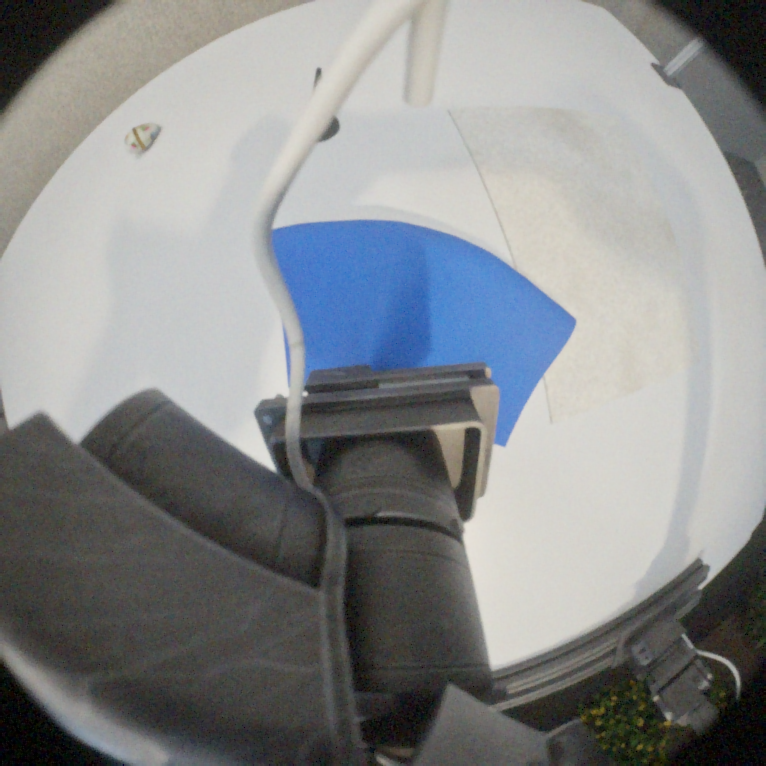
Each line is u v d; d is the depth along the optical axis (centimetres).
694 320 24.5
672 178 22.3
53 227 26.7
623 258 24.4
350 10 20.8
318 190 25.5
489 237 25.5
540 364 25.4
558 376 26.4
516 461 27.9
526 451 27.8
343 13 21.0
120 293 27.6
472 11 19.9
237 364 28.0
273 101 24.0
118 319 28.0
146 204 26.1
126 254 27.0
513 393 26.6
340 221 22.9
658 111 20.3
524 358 25.4
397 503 8.0
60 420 30.6
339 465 9.9
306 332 25.4
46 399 30.5
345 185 25.4
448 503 9.1
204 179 25.6
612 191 23.4
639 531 28.5
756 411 25.3
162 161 25.3
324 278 23.3
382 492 8.3
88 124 26.8
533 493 28.3
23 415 31.6
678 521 28.1
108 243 26.9
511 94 22.7
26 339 29.5
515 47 21.1
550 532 28.8
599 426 27.1
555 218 24.4
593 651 27.1
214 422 28.8
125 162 25.2
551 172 23.7
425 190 25.2
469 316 23.9
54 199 26.0
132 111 23.8
